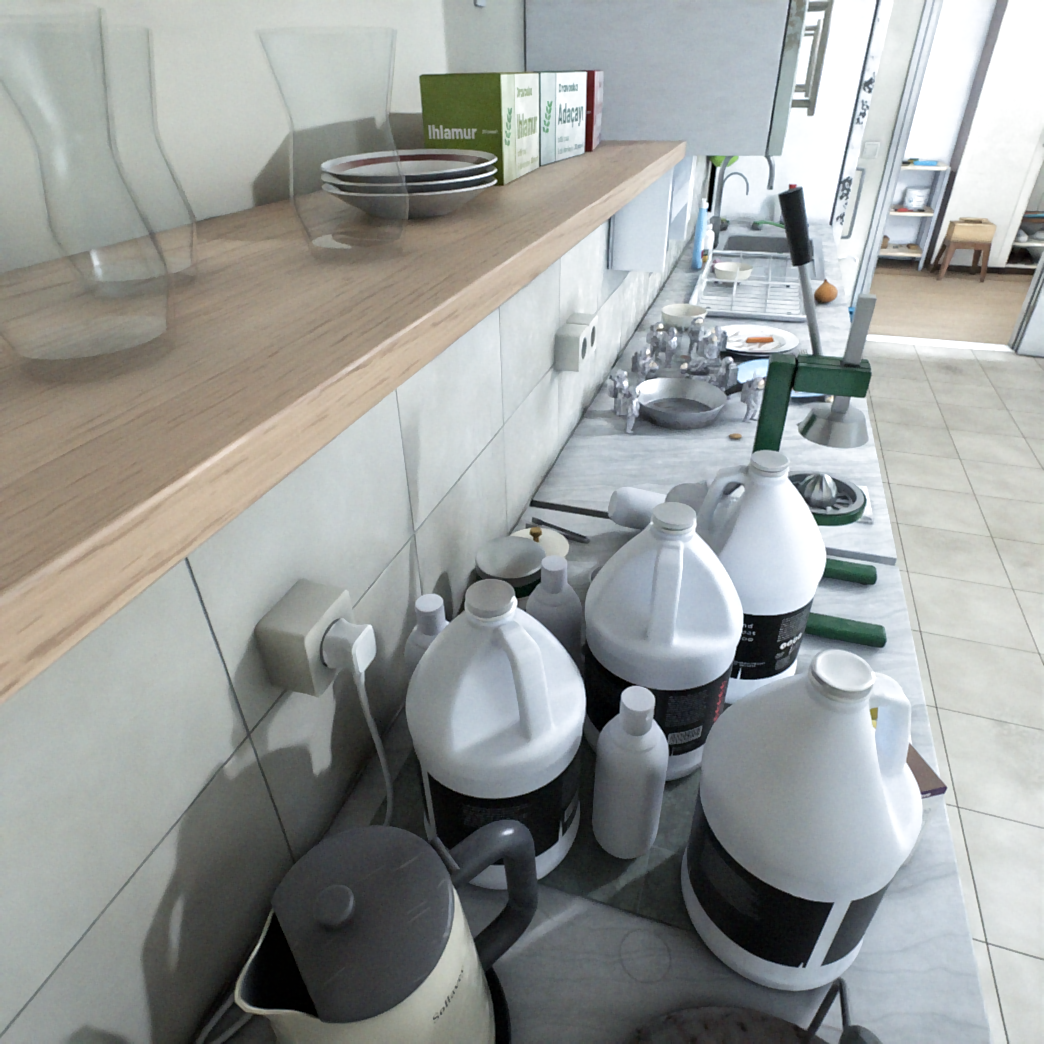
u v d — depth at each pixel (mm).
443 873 439
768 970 546
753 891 505
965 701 1974
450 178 393
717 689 671
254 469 171
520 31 844
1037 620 2253
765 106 815
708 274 2395
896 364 4190
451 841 609
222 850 542
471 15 714
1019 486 2963
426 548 828
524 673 516
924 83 5712
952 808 1692
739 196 3358
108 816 427
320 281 290
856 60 2947
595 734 739
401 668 814
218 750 518
